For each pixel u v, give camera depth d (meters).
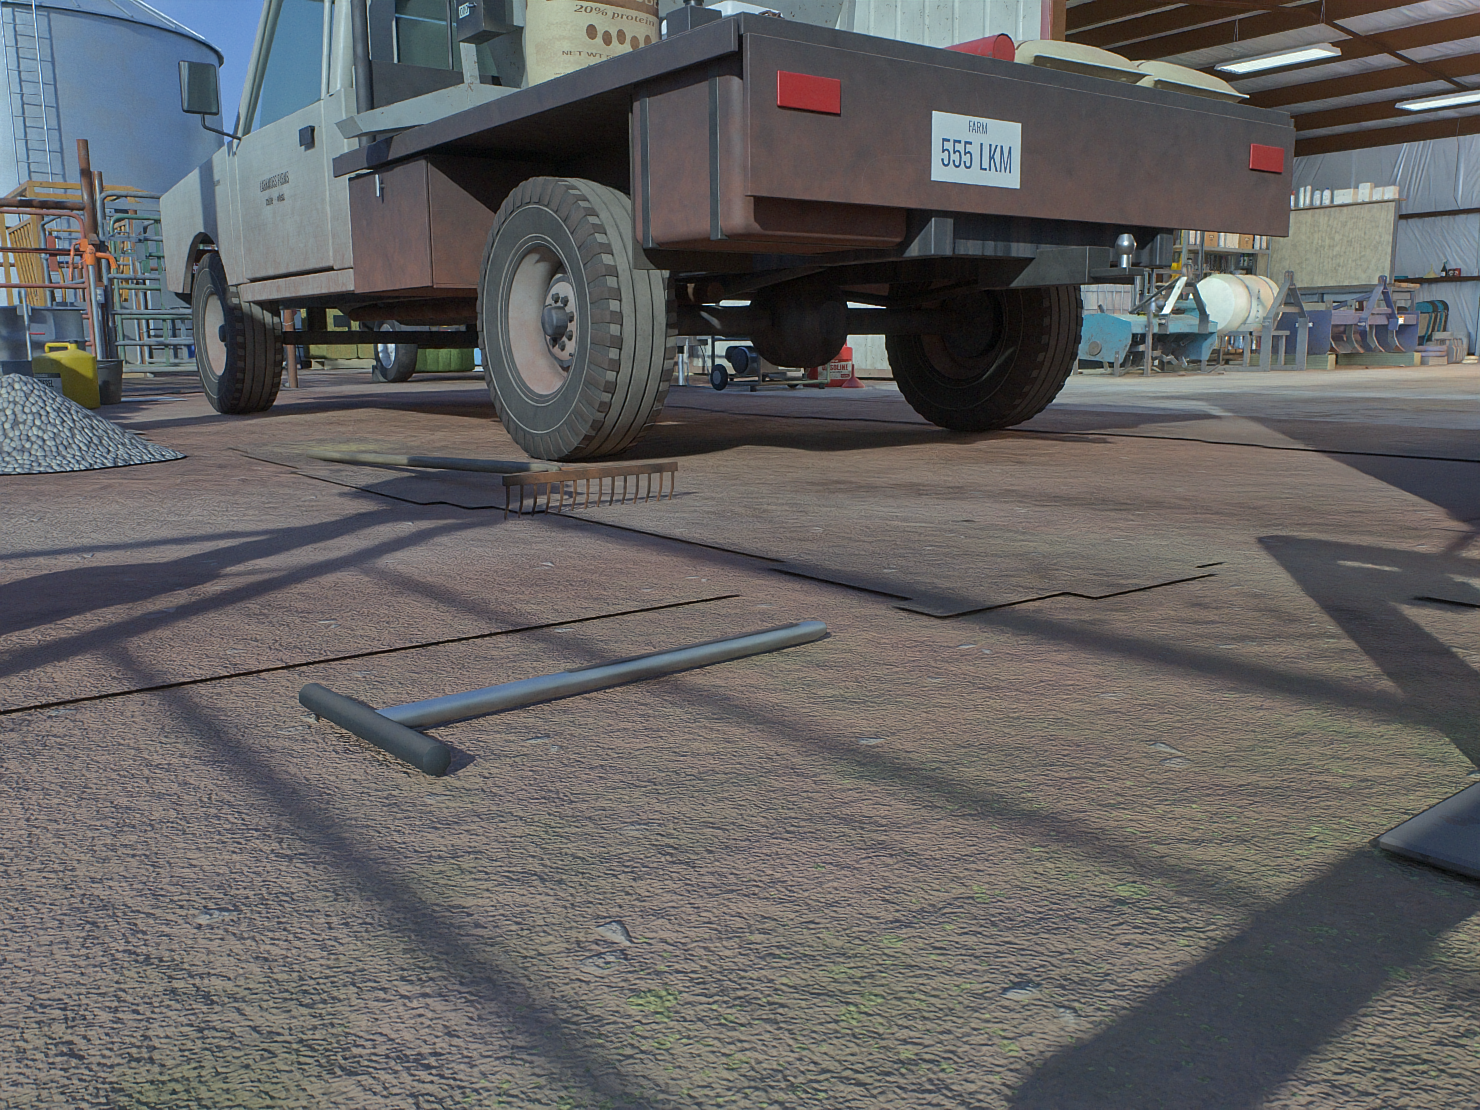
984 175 2.935
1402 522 2.243
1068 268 3.110
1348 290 14.293
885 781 0.952
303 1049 0.597
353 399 7.717
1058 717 1.108
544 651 1.363
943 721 1.100
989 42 3.042
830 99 2.623
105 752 1.037
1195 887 0.763
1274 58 13.813
